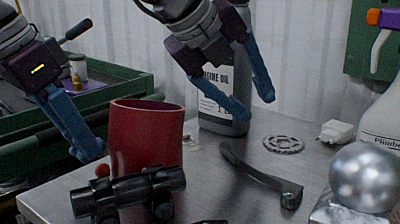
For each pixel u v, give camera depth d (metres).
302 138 0.686
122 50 1.187
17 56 0.415
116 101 0.580
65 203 0.511
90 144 0.509
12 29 0.422
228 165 0.600
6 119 0.754
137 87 0.989
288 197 0.502
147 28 1.089
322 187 0.541
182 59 0.492
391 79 0.653
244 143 0.670
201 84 0.536
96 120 0.794
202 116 0.709
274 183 0.533
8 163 0.809
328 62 0.764
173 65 1.063
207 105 0.693
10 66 0.411
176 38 0.493
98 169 0.545
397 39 0.629
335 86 0.768
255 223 0.469
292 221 0.472
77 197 0.431
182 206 0.502
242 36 0.514
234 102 0.574
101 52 1.277
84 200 0.432
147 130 0.521
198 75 0.523
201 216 0.483
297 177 0.566
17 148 0.683
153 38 1.087
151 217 0.482
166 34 1.028
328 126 0.668
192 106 1.052
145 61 1.129
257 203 0.507
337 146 0.656
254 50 0.535
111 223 0.437
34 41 0.435
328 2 0.724
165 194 0.465
